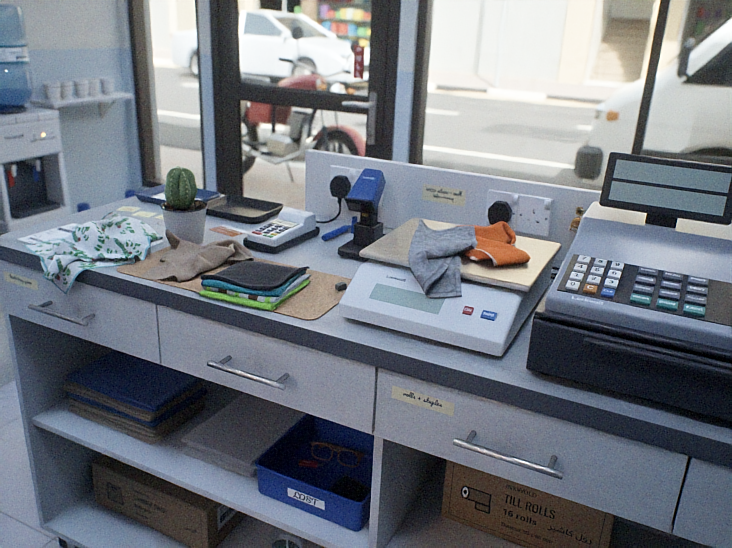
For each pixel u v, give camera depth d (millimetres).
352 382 1149
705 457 908
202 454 1564
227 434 1599
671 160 1129
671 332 936
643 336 941
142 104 3621
